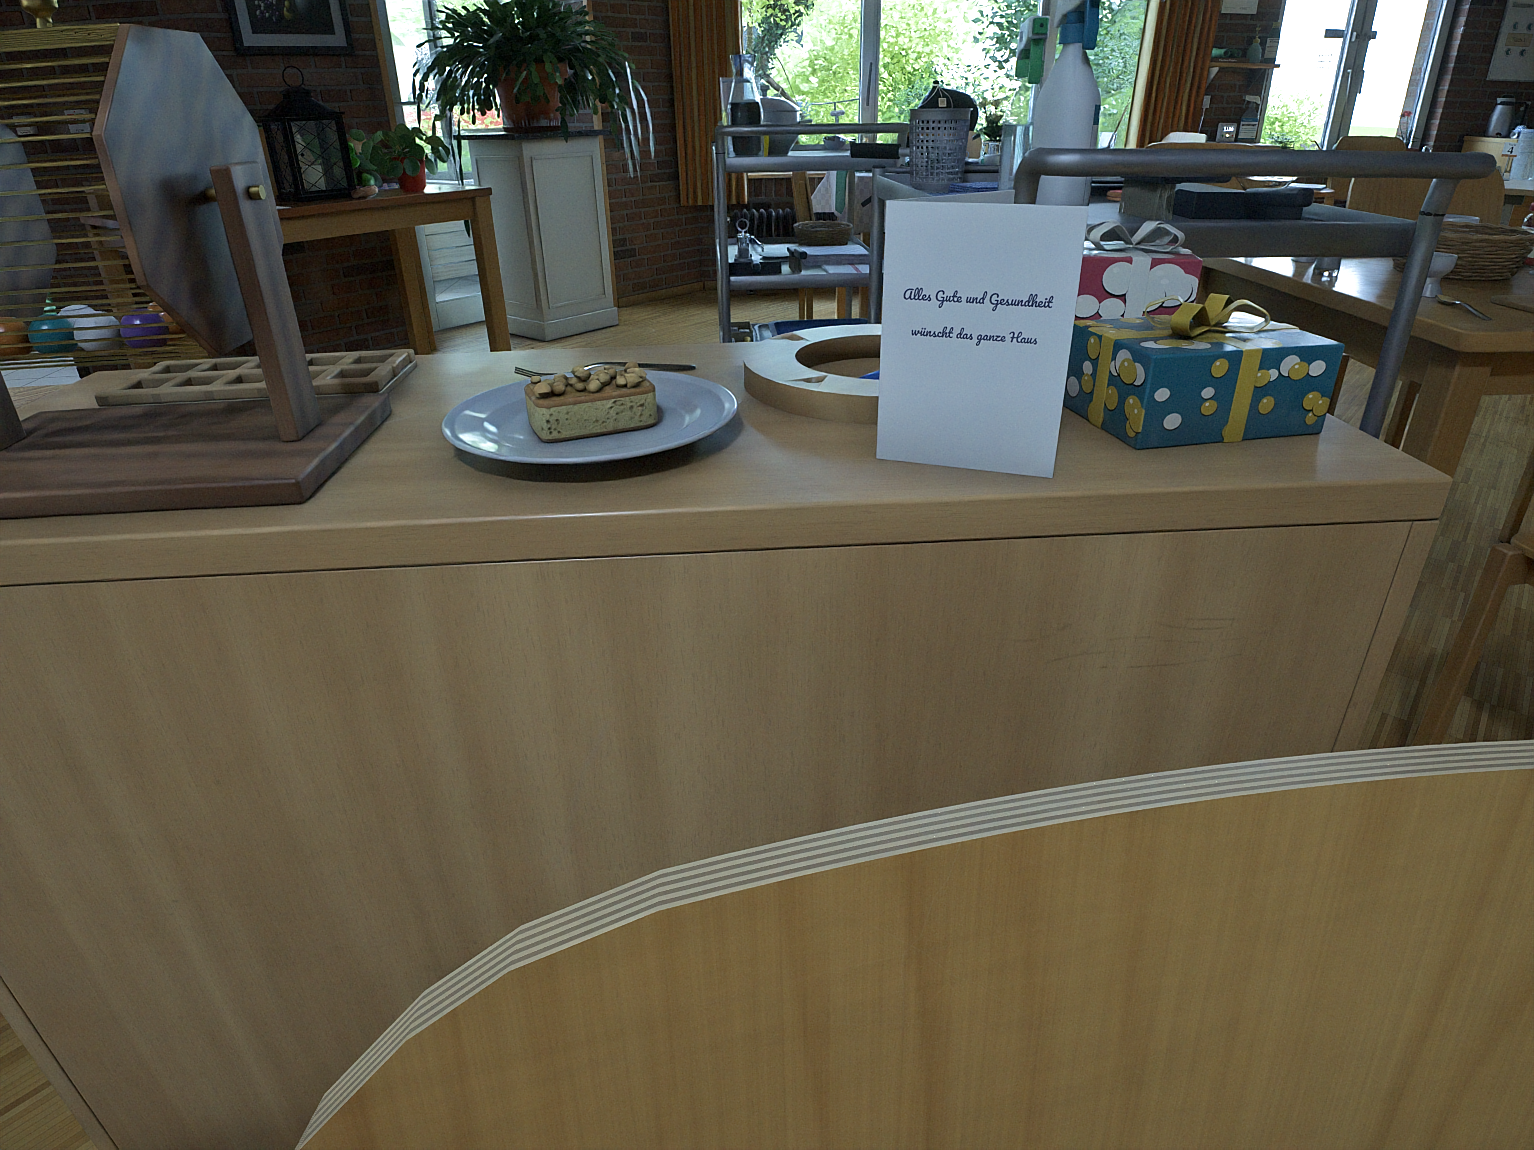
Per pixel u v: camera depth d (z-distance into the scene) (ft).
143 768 1.773
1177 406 1.780
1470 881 0.538
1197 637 1.799
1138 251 2.260
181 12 10.045
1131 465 1.737
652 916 0.445
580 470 1.760
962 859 0.482
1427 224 3.076
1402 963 0.557
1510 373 3.826
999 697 1.835
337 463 1.788
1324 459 1.755
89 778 1.776
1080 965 0.525
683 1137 0.499
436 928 2.042
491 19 12.181
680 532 1.605
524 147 12.701
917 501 1.610
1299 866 0.523
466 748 1.803
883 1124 0.537
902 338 1.661
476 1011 0.431
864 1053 0.514
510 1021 0.440
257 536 1.550
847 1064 0.513
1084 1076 0.558
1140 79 15.953
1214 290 5.694
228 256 1.686
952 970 0.507
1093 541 1.677
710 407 1.945
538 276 13.545
